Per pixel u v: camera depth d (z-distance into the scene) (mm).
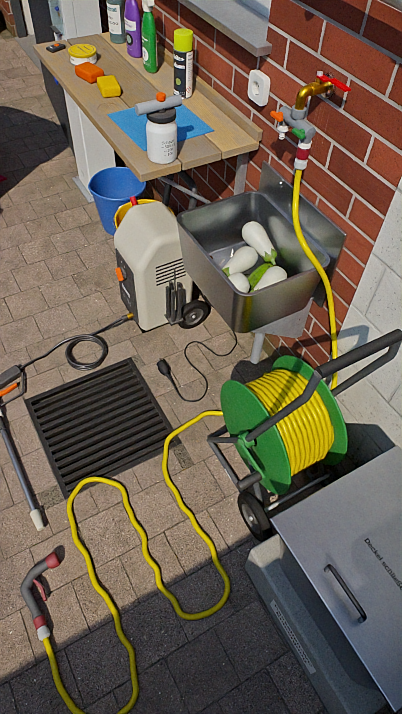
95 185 2507
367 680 1112
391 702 1014
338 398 1780
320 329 1717
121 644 1472
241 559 1631
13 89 3525
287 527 1224
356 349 1061
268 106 1515
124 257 1936
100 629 1494
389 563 1181
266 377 1545
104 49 1982
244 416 1522
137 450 1987
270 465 1484
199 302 2130
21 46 3953
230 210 1692
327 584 1147
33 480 1770
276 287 1422
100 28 2178
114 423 1924
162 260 1877
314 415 1433
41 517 1671
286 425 1410
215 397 2010
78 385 2045
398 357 1421
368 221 1326
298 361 1516
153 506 1729
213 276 1497
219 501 1749
